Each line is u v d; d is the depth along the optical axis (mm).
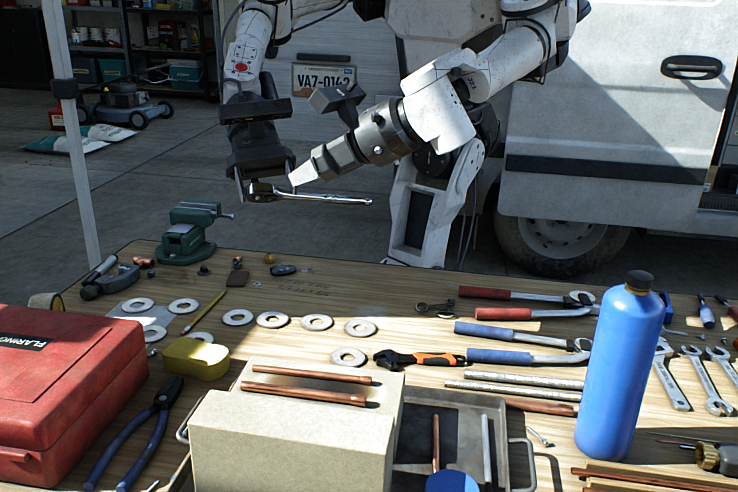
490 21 1214
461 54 857
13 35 7003
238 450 680
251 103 1024
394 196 1461
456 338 1076
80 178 1647
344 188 4179
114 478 753
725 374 1000
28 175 4225
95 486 741
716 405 922
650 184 2496
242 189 1034
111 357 823
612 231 2817
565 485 766
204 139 5309
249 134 1082
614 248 2847
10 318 896
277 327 1088
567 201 2588
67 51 1532
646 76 2337
